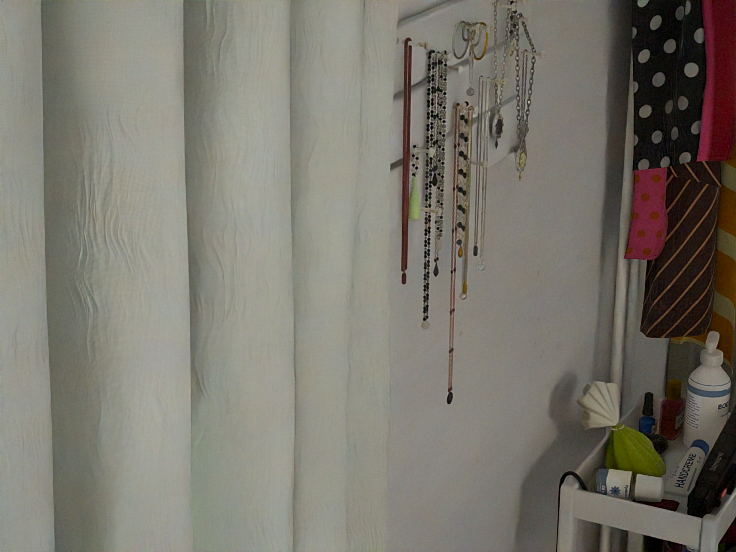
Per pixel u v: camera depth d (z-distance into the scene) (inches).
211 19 46.09
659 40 95.19
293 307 54.30
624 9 98.40
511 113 83.02
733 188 99.89
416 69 72.21
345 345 55.85
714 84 92.96
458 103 76.23
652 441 100.45
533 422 96.51
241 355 50.28
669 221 100.45
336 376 55.88
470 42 74.79
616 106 100.18
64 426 46.40
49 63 42.13
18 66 37.11
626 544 119.28
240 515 52.42
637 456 96.34
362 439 65.10
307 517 57.53
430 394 81.95
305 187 52.69
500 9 79.46
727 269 101.81
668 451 100.89
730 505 91.95
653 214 98.54
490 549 93.65
